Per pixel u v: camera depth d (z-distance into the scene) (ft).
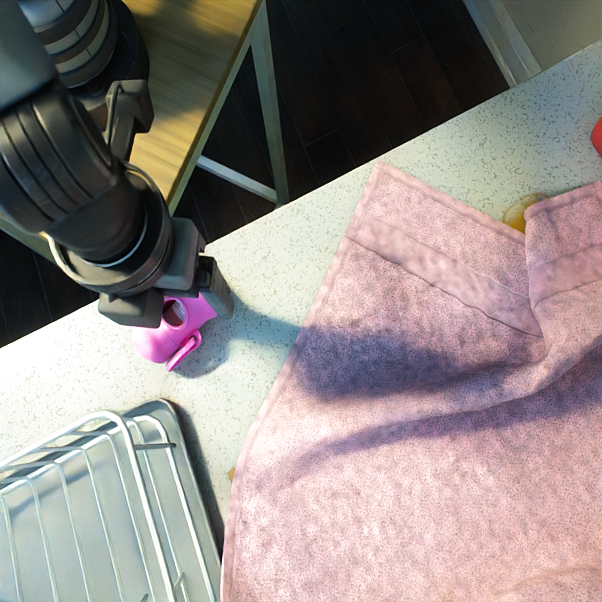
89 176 0.703
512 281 1.504
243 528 1.367
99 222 0.810
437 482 1.377
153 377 1.499
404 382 1.422
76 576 1.379
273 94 3.027
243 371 1.491
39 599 1.373
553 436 1.402
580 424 1.406
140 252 0.929
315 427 1.340
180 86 2.261
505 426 1.411
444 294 1.506
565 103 1.647
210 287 1.143
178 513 1.403
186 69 2.280
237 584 1.321
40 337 1.541
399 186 1.592
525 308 1.484
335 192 1.611
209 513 1.406
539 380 1.289
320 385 1.453
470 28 5.190
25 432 1.478
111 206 0.807
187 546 1.383
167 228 0.947
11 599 1.377
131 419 1.358
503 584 1.294
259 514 1.376
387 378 1.434
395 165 1.624
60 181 0.686
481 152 1.621
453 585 1.314
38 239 3.111
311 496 1.381
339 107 5.051
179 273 1.013
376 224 1.566
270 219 1.599
